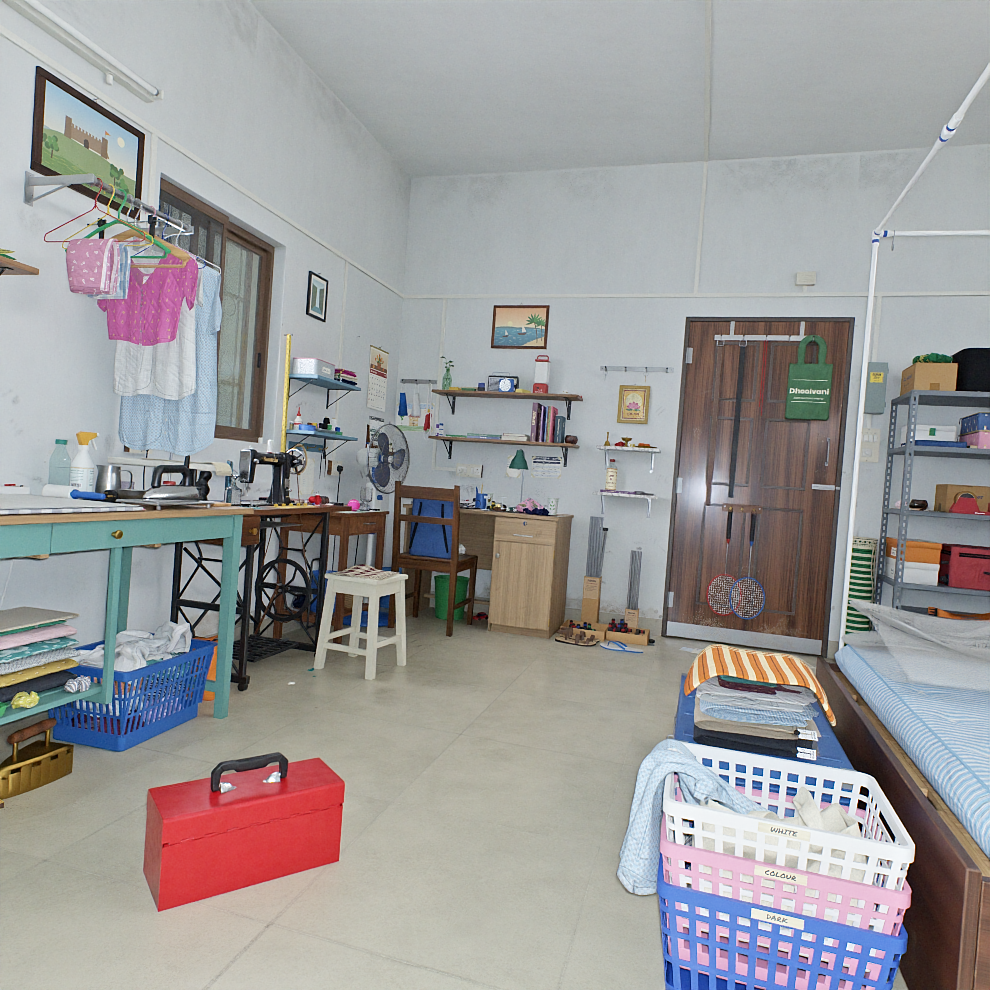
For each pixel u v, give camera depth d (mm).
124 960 1335
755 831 1241
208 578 3335
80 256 2282
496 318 4946
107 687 2107
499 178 4952
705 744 1717
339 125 4148
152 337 2510
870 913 1197
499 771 2311
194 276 2483
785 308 4421
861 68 3487
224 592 2591
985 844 1176
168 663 2381
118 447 2768
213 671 2786
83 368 2588
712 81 3681
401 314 5155
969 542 4137
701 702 1752
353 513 3742
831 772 1501
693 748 1581
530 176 4888
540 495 4866
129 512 2069
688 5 3123
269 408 3762
